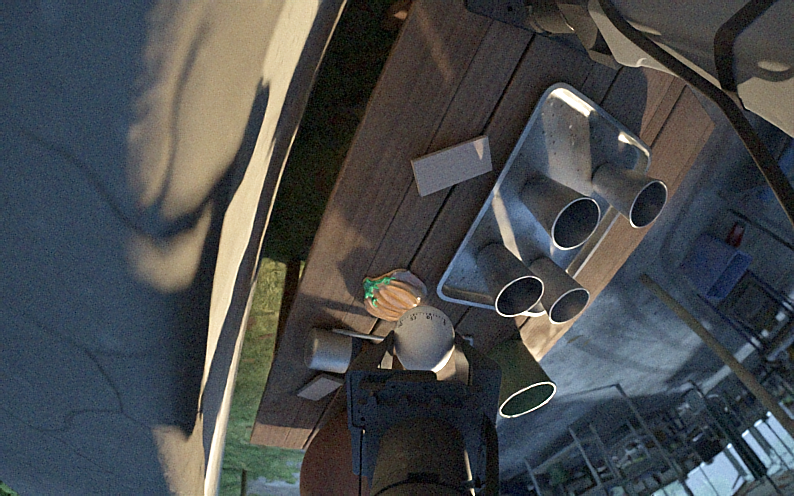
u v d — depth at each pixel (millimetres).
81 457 99
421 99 346
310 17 239
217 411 595
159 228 54
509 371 548
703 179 1491
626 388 2931
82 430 86
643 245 1677
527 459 3562
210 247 87
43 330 59
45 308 55
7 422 81
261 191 397
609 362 2424
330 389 572
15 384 68
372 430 186
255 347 1578
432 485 125
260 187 367
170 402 85
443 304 524
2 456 100
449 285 498
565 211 407
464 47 320
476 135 378
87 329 61
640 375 2828
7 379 66
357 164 375
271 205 866
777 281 2710
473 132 376
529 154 400
